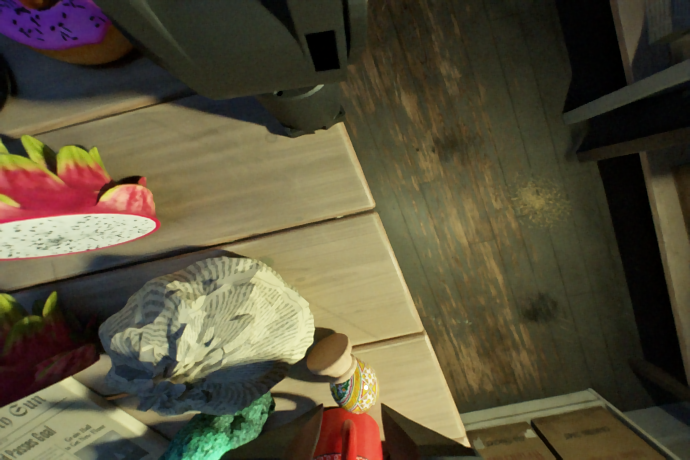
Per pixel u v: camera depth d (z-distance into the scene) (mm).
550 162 949
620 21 677
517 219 987
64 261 193
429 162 951
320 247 190
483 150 943
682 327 849
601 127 927
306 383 211
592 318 1058
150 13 53
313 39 97
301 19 56
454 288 1038
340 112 165
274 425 218
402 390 212
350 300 198
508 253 1011
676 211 781
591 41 878
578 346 1081
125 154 179
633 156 944
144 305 140
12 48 168
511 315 1057
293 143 177
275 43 63
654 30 662
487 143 938
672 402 1127
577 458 878
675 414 1081
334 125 175
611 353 1086
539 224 990
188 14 54
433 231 997
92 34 141
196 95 172
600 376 1105
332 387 172
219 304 136
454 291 1040
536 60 889
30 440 211
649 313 1053
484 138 935
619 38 694
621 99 721
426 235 1000
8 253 129
